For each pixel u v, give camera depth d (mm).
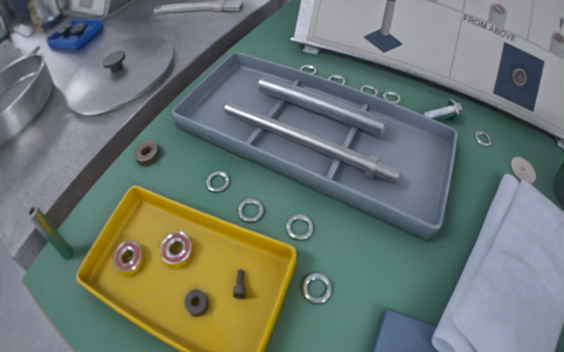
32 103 406
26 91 387
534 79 334
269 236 272
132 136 418
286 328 225
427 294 236
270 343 219
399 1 380
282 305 236
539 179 304
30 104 402
